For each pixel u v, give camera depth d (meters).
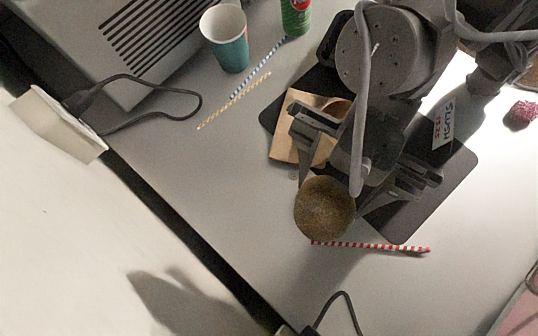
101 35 0.581
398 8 0.241
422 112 0.714
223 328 0.392
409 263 0.613
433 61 0.257
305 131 0.355
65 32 0.535
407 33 0.230
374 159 0.266
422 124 0.700
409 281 0.603
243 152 0.712
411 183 0.352
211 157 0.714
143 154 0.728
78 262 0.236
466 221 0.631
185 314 0.325
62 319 0.171
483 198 0.643
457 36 0.248
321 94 0.743
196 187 0.693
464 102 0.714
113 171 0.756
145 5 0.608
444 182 0.655
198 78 0.785
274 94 0.756
